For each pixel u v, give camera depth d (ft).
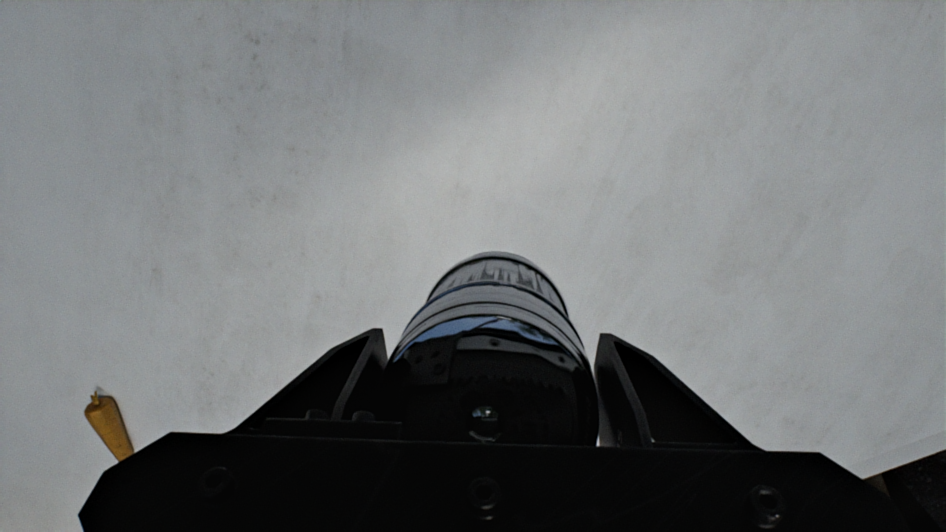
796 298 1.825
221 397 2.202
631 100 1.619
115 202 1.893
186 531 0.237
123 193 1.877
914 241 1.715
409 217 1.825
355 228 1.857
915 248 1.723
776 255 1.771
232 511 0.243
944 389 1.916
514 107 1.655
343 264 1.915
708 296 1.849
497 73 1.620
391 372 0.442
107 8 1.636
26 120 1.800
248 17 1.614
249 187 1.829
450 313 0.447
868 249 1.738
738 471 0.253
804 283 1.802
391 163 1.756
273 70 1.670
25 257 2.015
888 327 1.839
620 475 0.253
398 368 0.440
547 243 1.821
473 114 1.673
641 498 0.244
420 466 0.259
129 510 0.244
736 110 1.605
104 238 1.954
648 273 1.834
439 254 1.870
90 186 1.877
